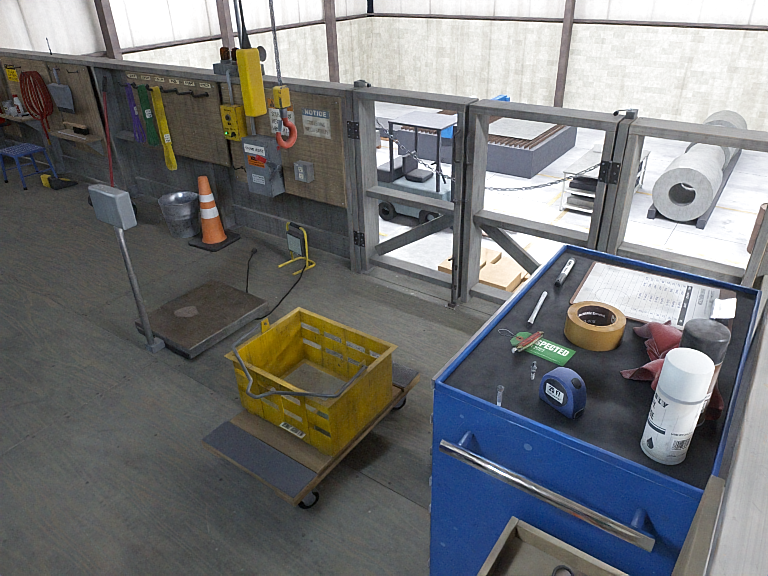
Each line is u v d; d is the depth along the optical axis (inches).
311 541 71.95
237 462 75.78
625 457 34.08
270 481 72.68
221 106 130.60
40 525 74.96
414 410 92.42
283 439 79.46
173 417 92.53
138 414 93.37
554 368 41.65
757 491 26.45
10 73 191.39
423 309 118.93
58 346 110.93
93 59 163.63
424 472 81.18
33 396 98.00
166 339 107.34
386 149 649.63
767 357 35.16
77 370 104.09
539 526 40.13
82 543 72.46
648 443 33.87
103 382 100.86
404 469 81.76
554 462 36.64
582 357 42.68
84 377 102.24
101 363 105.75
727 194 502.47
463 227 111.94
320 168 124.70
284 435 80.13
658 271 53.81
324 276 132.61
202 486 80.06
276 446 78.34
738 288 50.34
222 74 131.79
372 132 118.33
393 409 91.96
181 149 152.09
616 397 38.72
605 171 89.17
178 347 105.76
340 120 115.70
